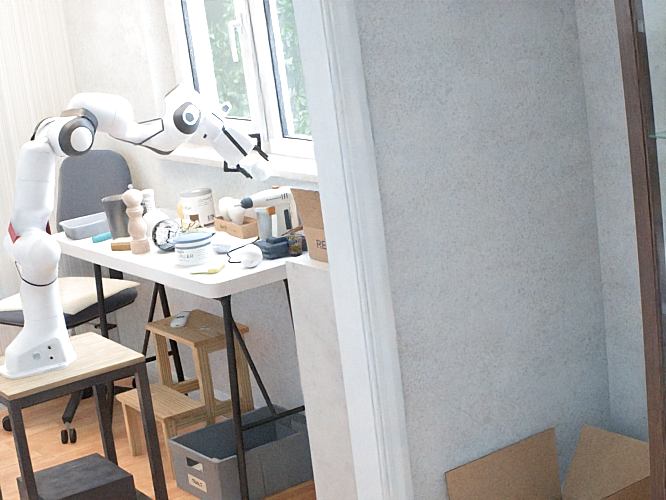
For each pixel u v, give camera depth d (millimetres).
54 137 4046
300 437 4619
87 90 5679
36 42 5627
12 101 5629
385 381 3136
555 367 3387
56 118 4094
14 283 5781
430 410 3227
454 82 3092
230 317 4361
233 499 4546
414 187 3091
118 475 4279
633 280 3311
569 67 3242
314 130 3046
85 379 4073
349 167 2991
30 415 5742
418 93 3052
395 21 2990
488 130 3160
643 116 2603
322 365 3433
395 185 3067
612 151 3253
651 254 2683
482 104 3139
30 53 5625
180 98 4311
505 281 3262
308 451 4649
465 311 3222
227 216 4773
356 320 3107
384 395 3142
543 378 3375
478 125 3144
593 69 3229
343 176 3000
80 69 5683
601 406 3488
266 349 4979
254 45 4687
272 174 4550
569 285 3361
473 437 3303
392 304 3099
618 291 3367
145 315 5771
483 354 3271
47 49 5655
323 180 3070
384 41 2986
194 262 4402
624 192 3256
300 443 4633
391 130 3036
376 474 3204
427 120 3076
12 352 4138
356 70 2945
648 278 2708
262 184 4701
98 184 5523
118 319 6015
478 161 3162
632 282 3316
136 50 5218
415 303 3150
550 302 3341
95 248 4850
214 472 4522
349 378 3196
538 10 3169
